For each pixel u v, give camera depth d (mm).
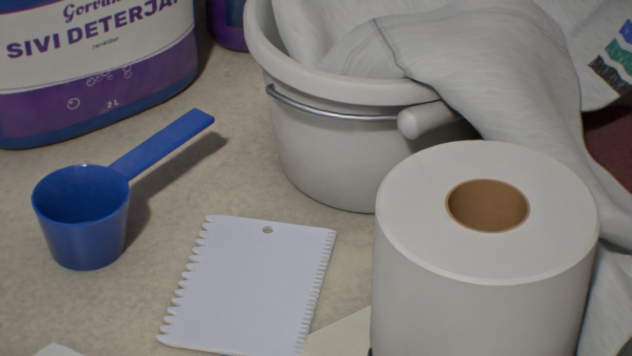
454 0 788
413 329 637
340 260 754
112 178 756
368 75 722
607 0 860
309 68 711
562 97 766
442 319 621
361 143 738
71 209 770
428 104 711
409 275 618
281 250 756
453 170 660
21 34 776
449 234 622
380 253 639
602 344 646
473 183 654
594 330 654
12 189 804
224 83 892
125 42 820
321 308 723
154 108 869
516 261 608
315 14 783
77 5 783
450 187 650
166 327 707
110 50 817
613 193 757
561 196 644
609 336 645
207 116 797
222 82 893
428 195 645
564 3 896
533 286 602
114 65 825
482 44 699
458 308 612
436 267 605
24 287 737
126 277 743
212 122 797
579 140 778
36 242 766
